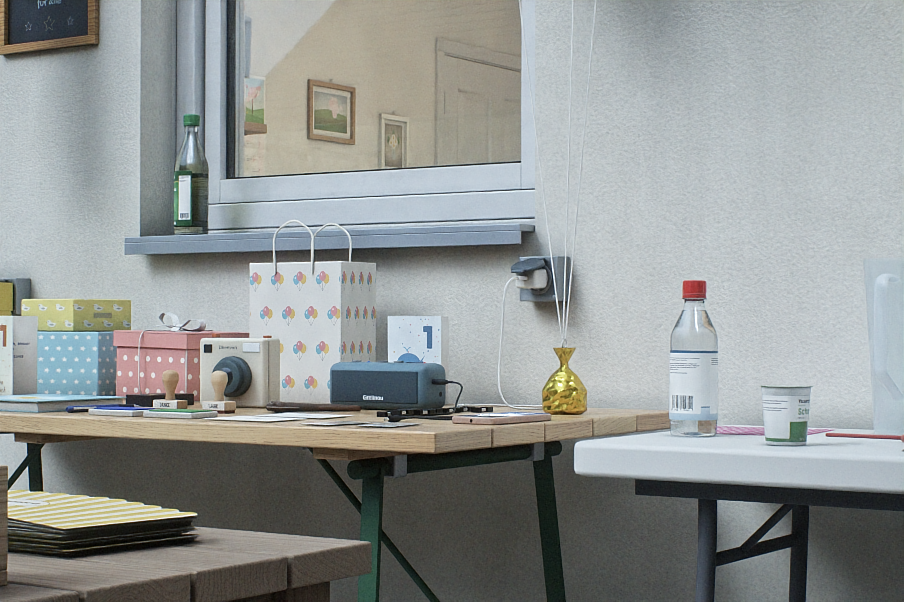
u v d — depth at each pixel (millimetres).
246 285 3329
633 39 2882
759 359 2755
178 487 3419
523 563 2988
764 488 2254
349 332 2999
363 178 3330
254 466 3315
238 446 3337
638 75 2876
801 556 2583
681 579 2825
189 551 1057
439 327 2921
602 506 2905
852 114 2675
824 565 2693
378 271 3161
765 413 2279
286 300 3045
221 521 3358
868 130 2661
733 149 2783
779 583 2733
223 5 3537
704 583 2323
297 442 2355
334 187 3368
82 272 3567
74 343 3213
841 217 2683
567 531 2941
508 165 3153
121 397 2837
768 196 2749
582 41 2935
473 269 3049
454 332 3070
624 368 2885
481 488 3036
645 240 2866
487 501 3029
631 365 2878
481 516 3035
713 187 2801
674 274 2837
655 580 2851
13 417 2655
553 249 2961
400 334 2961
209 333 3079
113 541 1068
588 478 2920
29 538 1043
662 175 2851
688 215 2825
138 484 3477
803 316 2715
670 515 2837
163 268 3446
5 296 3599
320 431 2334
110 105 3529
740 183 2775
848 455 2134
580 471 2336
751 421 2761
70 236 3587
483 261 3038
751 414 2761
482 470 3035
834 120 2691
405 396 2750
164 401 2725
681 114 2833
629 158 2884
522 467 2991
